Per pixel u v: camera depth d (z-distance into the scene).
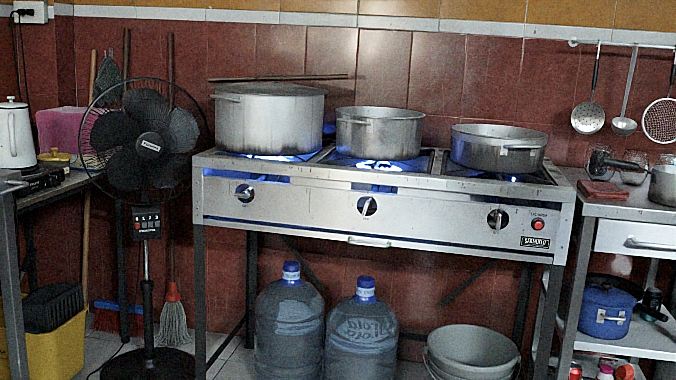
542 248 1.685
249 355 2.481
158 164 1.988
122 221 2.389
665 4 2.004
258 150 1.843
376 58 2.242
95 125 1.912
